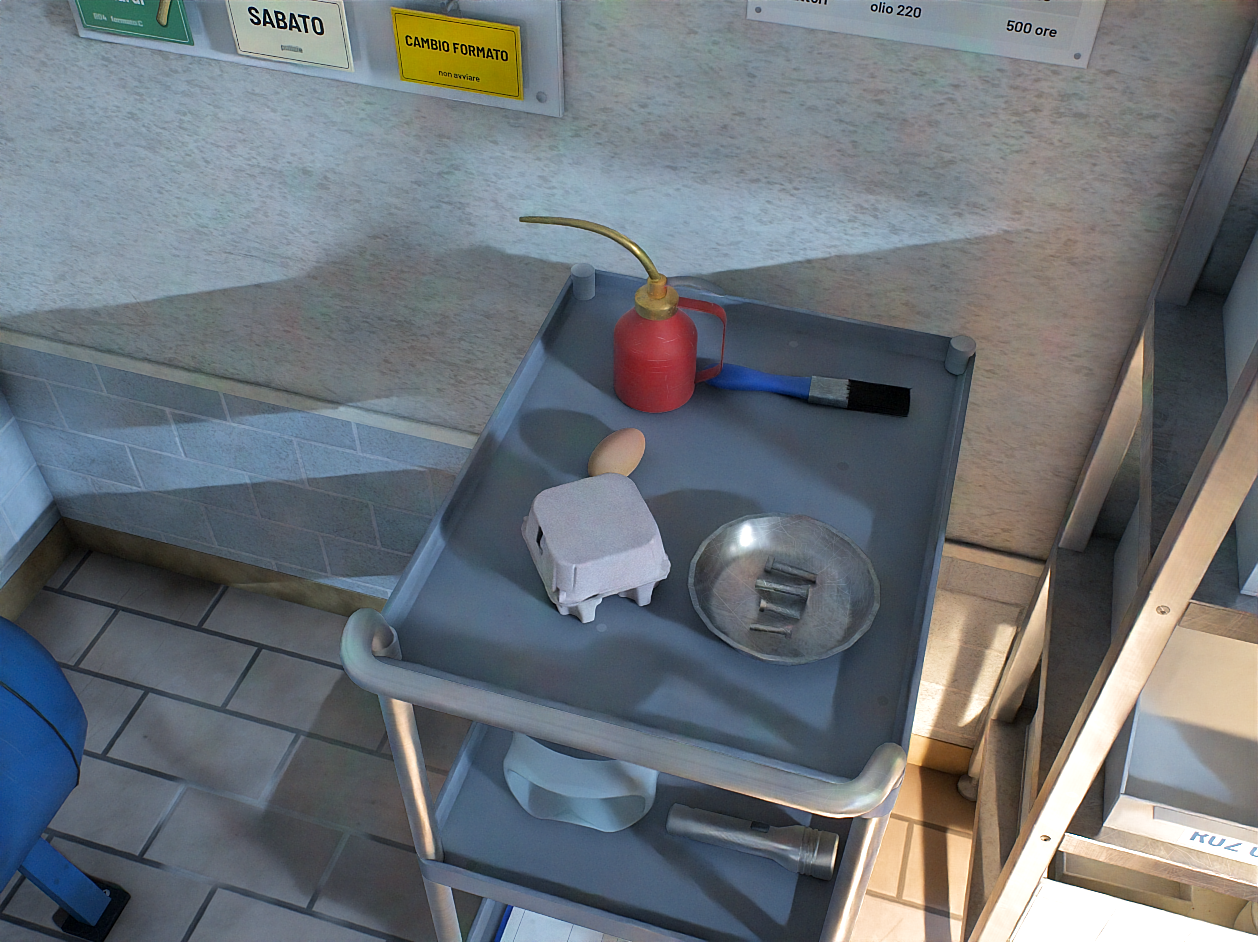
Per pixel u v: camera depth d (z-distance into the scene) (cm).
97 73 137.9
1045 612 148.2
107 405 180.0
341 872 170.4
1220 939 129.0
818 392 116.9
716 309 111.5
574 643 98.2
